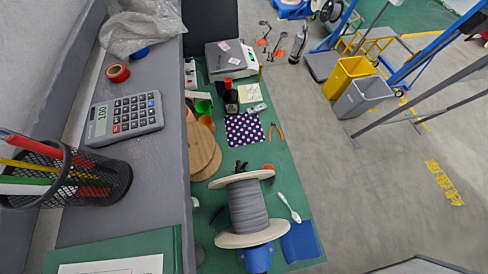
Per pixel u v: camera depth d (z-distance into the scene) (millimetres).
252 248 384
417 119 1666
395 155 1505
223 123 781
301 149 1567
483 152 1480
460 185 1359
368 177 1427
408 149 1525
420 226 1241
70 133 282
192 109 795
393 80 1573
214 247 562
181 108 285
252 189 424
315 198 1370
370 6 2662
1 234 154
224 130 764
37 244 203
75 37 293
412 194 1348
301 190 634
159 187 221
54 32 280
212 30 918
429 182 1384
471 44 2195
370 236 1230
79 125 303
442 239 1193
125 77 310
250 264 373
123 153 245
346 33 2094
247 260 383
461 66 1998
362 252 1188
